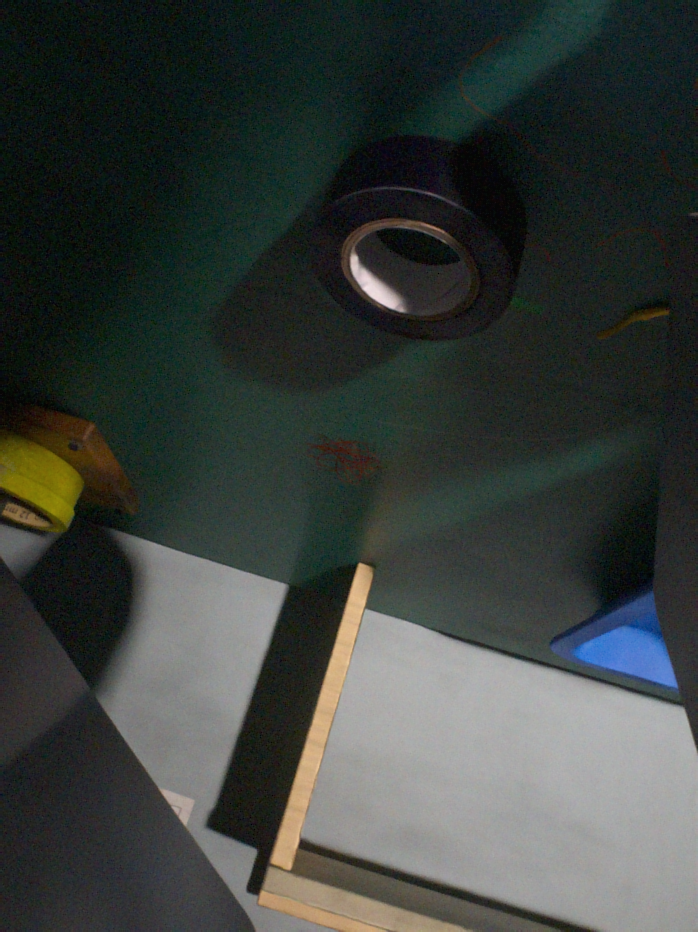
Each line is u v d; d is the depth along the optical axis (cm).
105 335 29.1
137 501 49.3
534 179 16.0
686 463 7.9
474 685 59.9
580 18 12.5
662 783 57.6
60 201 21.8
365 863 53.5
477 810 55.7
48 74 17.3
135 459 42.5
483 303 17.6
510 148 15.5
